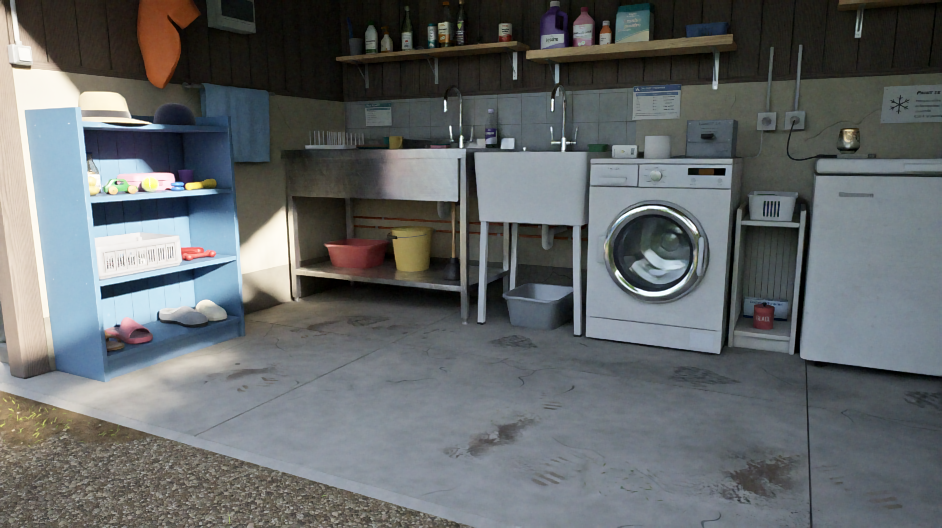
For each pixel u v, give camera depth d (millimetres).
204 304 3052
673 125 3268
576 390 2389
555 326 3212
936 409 2199
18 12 2414
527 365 2672
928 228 2345
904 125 2829
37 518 1586
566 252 3636
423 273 3645
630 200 2829
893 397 2307
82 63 2642
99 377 2504
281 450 1917
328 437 2003
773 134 3068
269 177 3628
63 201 2431
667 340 2854
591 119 3452
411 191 3316
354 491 1704
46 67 2517
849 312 2504
